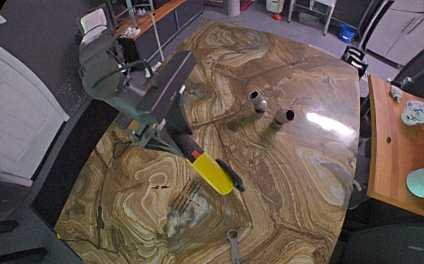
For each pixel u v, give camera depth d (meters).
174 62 0.282
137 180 0.641
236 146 0.690
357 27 2.367
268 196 0.605
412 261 0.620
